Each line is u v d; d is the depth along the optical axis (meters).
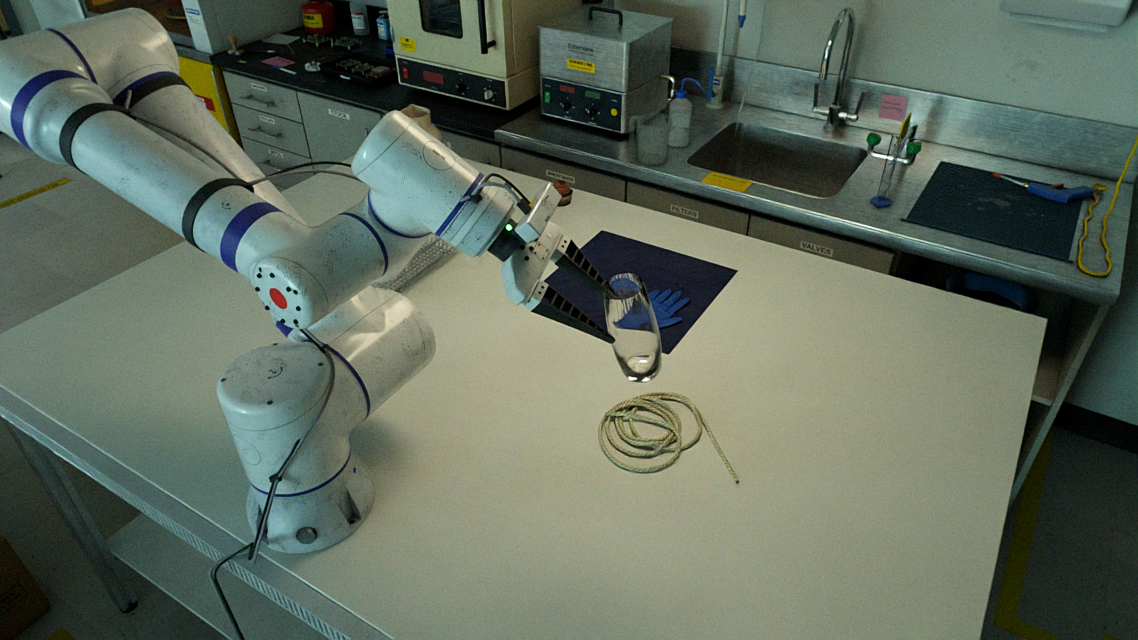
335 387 1.140
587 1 2.814
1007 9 2.060
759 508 1.261
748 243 1.936
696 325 1.662
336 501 1.197
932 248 1.913
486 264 1.867
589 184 2.438
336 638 1.118
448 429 1.414
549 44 2.423
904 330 1.642
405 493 1.293
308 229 0.978
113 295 1.773
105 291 1.786
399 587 1.147
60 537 2.323
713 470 1.328
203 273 1.845
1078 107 2.169
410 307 1.274
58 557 2.266
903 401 1.464
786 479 1.310
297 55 3.152
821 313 1.694
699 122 2.553
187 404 1.474
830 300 1.733
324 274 0.937
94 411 1.460
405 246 1.040
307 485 1.146
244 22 3.241
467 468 1.336
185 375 1.542
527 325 1.667
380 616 1.109
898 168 2.263
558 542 1.210
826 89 2.504
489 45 2.452
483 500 1.279
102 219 3.911
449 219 0.964
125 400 1.484
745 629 1.088
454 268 1.853
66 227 3.847
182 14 3.537
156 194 0.994
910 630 1.085
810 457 1.351
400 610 1.117
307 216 2.067
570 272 1.073
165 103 1.183
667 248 1.920
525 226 0.940
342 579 1.159
